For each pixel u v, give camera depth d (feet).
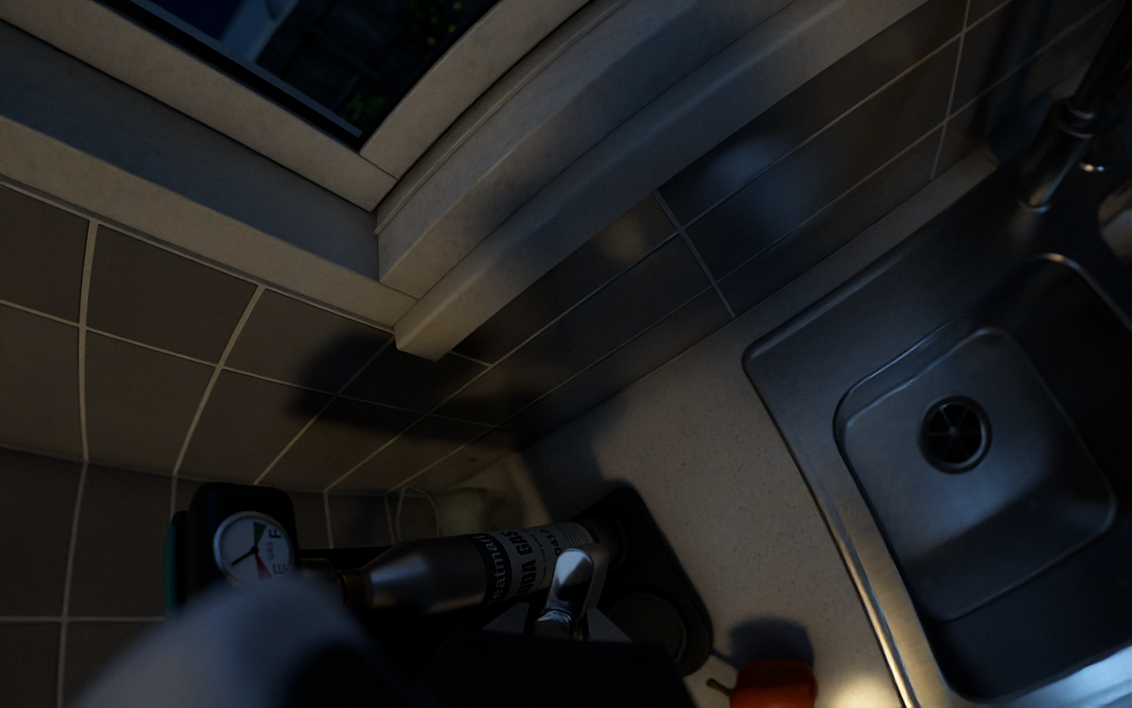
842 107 0.730
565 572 0.641
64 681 0.509
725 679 1.089
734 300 1.352
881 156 0.911
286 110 0.640
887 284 1.149
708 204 0.901
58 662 0.524
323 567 0.614
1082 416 0.871
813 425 1.202
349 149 0.763
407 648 0.762
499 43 0.678
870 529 0.991
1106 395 0.733
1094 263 0.678
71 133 0.336
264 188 0.657
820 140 0.808
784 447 1.248
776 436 1.275
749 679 0.916
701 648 1.129
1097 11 0.509
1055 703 0.462
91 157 0.361
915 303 1.075
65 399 0.654
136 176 0.422
